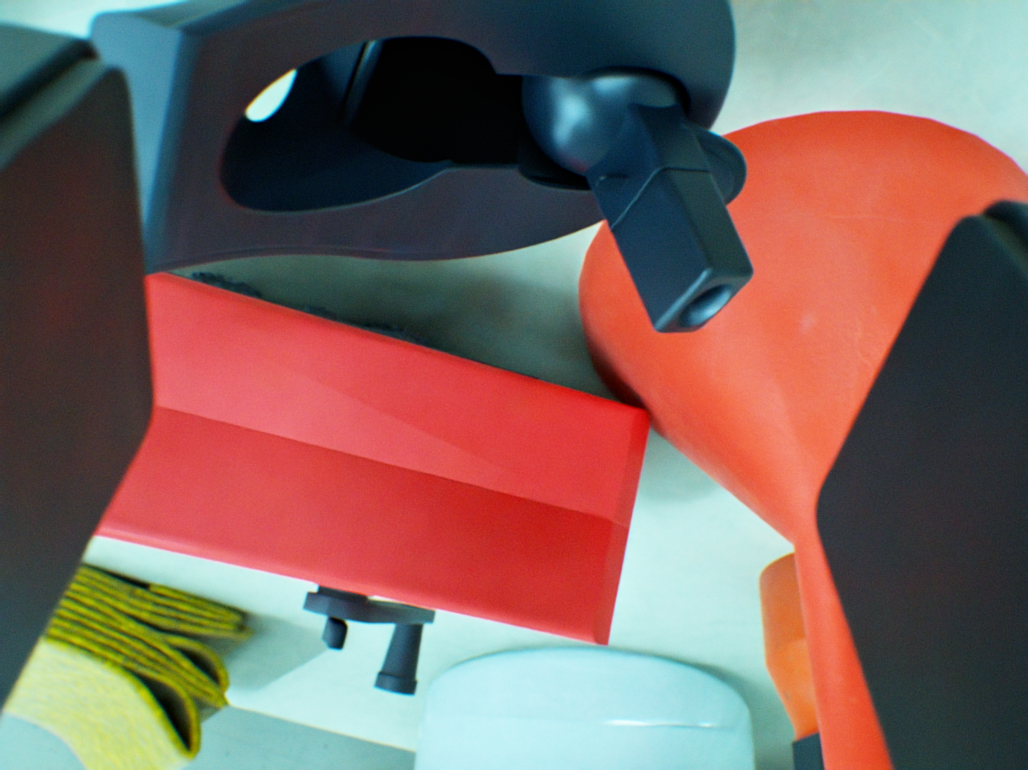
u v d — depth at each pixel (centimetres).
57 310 5.4
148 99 8.1
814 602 16.3
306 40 8.5
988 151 17.1
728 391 17.6
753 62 16.2
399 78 13.1
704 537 30.2
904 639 6.3
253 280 21.8
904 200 16.4
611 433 19.6
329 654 41.6
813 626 16.2
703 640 37.2
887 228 16.5
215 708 36.2
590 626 18.9
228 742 55.7
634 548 31.2
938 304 6.5
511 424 19.0
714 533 30.0
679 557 31.5
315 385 17.9
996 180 16.9
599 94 11.5
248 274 21.6
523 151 13.0
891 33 15.6
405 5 8.9
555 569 18.8
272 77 8.6
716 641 37.1
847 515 7.4
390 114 13.6
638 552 31.4
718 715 38.4
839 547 7.4
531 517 18.8
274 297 22.2
